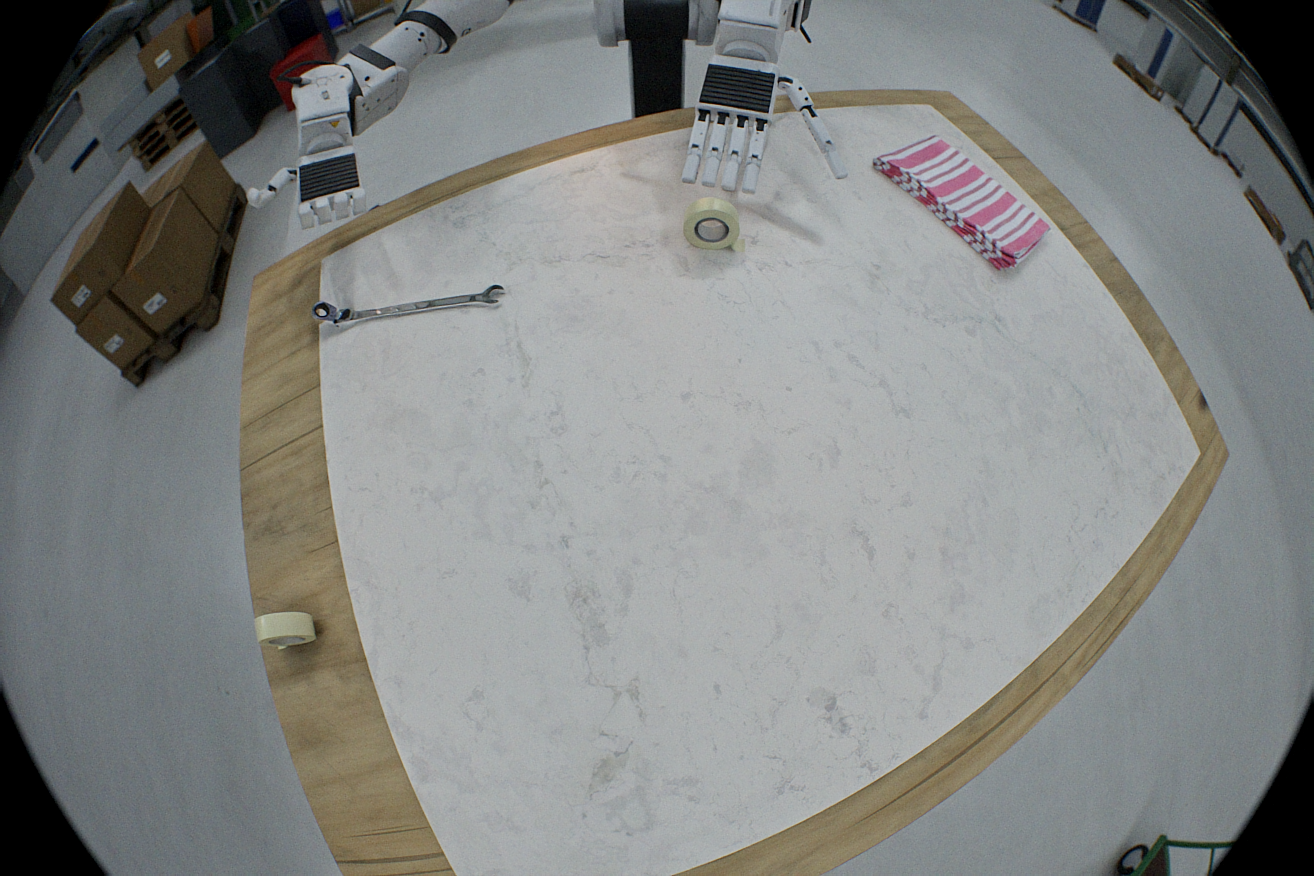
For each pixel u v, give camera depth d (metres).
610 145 0.556
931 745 0.299
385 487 0.385
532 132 2.118
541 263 0.475
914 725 0.305
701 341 0.435
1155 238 2.044
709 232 0.469
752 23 0.381
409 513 0.376
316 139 0.411
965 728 0.302
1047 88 2.884
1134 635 1.137
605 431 0.403
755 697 0.321
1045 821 0.915
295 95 0.373
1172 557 0.338
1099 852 0.786
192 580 1.257
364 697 0.317
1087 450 0.390
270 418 0.416
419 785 0.289
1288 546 1.106
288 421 0.414
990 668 0.317
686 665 0.332
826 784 0.292
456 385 0.422
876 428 0.401
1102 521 0.359
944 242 0.494
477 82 2.420
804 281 0.463
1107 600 0.330
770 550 0.364
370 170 2.090
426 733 0.307
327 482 0.389
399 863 0.259
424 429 0.405
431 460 0.394
